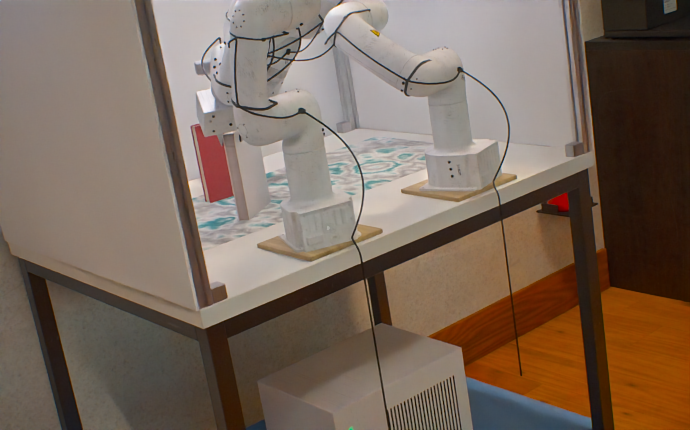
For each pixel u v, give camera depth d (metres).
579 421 2.653
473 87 2.652
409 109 2.862
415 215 2.162
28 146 2.203
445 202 2.215
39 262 2.370
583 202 2.435
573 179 2.404
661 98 3.640
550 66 2.442
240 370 3.045
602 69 3.790
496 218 2.269
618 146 3.836
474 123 2.687
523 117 2.553
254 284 1.919
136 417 2.851
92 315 2.737
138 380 2.842
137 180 1.860
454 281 3.545
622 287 4.014
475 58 2.618
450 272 3.529
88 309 2.728
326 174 2.047
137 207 1.892
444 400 2.490
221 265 2.054
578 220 2.449
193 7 2.713
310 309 3.179
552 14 2.394
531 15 2.441
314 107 2.013
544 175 2.329
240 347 3.036
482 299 3.640
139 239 1.924
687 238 3.729
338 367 2.506
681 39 3.544
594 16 3.837
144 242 1.911
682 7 3.736
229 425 1.916
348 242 2.035
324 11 2.321
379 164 2.607
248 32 1.857
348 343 2.631
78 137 1.998
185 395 2.939
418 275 3.439
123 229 1.964
